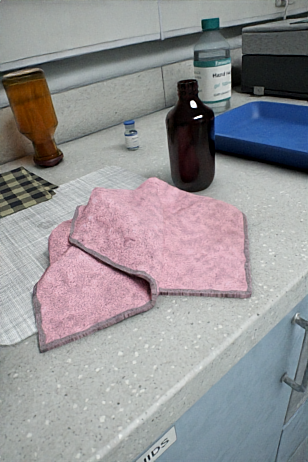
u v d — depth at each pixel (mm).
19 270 347
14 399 228
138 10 673
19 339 270
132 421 207
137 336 261
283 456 749
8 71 596
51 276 304
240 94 876
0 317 293
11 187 529
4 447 202
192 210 370
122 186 488
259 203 405
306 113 602
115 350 253
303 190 419
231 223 355
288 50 734
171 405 225
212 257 323
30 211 456
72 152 648
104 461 196
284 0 921
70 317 279
